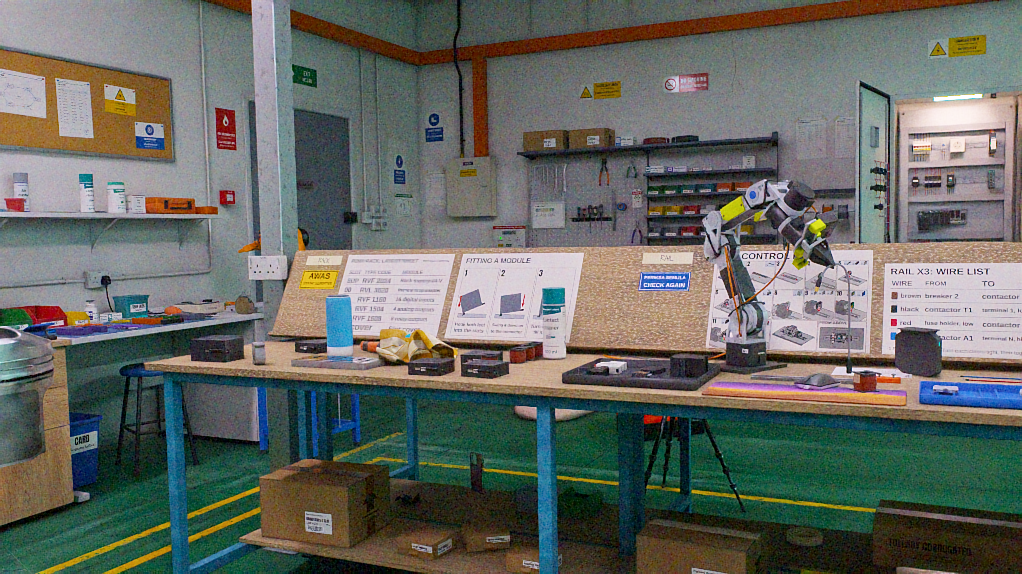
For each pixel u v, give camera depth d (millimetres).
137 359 4934
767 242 6657
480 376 2215
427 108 7878
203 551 3310
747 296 2258
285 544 2860
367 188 7220
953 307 2244
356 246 7066
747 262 2512
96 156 4870
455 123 7771
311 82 6550
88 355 4645
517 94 7503
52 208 4629
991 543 2437
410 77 7797
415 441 3868
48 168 4606
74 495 3934
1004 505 3652
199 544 3387
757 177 6655
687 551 2354
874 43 6310
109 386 4767
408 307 2911
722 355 2362
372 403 6152
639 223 7043
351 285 3044
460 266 2897
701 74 6838
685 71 6891
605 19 7132
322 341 2775
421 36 7853
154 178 5237
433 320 2851
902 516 2611
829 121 6473
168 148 5314
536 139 7133
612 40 7043
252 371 2435
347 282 3056
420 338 2481
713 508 3695
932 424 1760
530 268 2788
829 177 6500
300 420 3195
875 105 5538
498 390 2119
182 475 2659
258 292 6063
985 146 5985
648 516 3065
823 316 2364
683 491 3361
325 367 2426
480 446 4851
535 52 7393
